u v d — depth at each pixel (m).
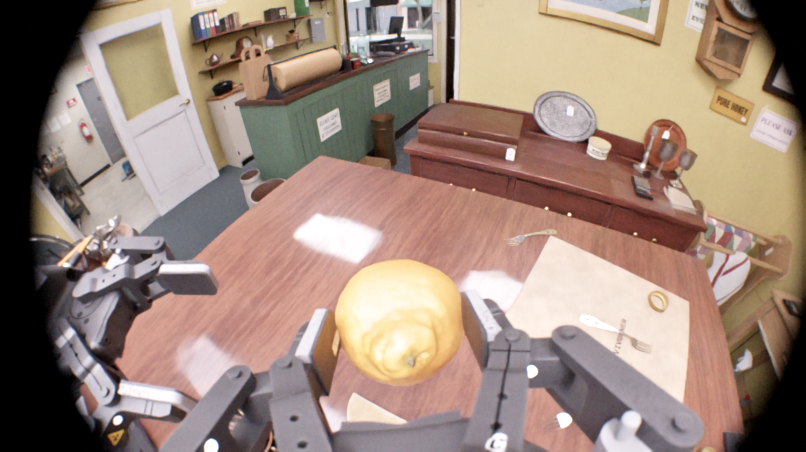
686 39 0.628
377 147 2.570
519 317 0.515
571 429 0.336
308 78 1.724
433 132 1.000
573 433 0.329
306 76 1.687
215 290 0.136
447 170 1.038
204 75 2.267
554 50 0.945
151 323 0.457
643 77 0.825
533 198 0.955
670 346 0.408
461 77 1.197
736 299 0.903
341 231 0.719
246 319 0.507
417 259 0.644
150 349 0.405
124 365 0.355
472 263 0.631
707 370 0.343
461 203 0.801
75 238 1.284
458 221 0.742
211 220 2.135
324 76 1.898
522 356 0.074
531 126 1.172
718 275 0.809
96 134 3.203
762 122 0.592
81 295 0.079
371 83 2.400
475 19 0.995
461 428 0.053
